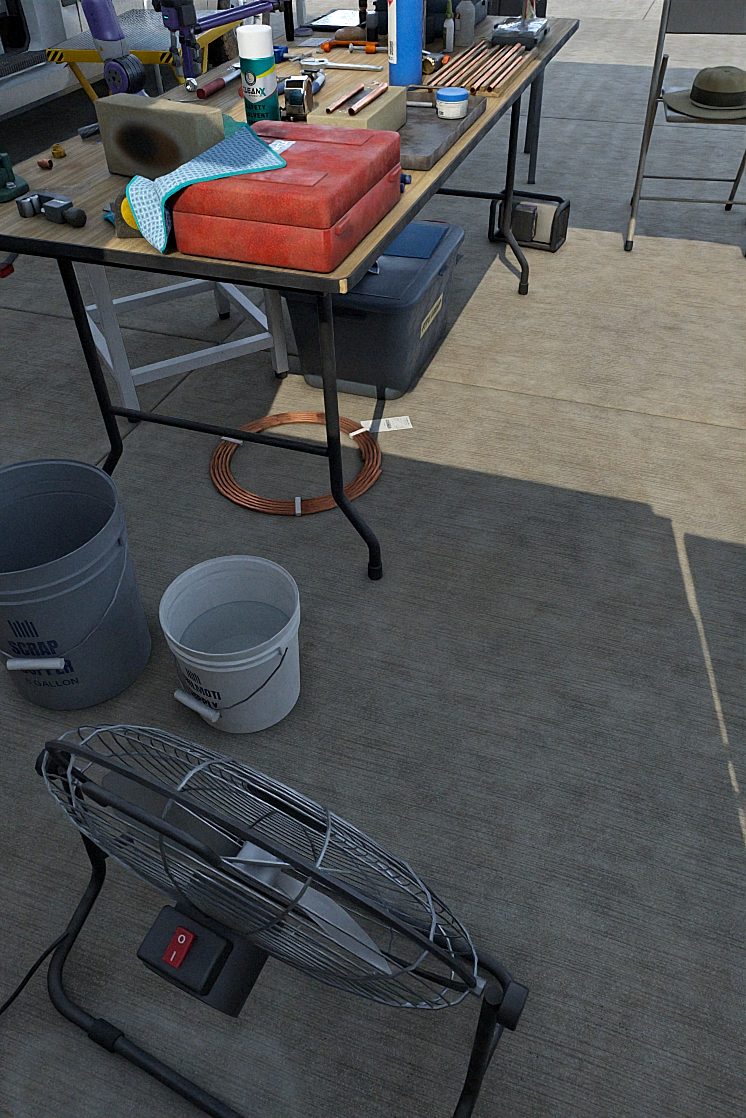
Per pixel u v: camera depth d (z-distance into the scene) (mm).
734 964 1147
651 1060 1062
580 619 1635
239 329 2580
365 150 1172
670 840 1285
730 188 3394
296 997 1129
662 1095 1034
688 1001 1113
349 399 2261
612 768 1383
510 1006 793
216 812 690
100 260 1207
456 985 917
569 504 1902
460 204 3333
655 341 2459
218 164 1123
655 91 2764
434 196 3408
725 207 3210
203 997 814
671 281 2760
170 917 826
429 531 1844
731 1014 1100
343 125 1429
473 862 1266
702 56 5108
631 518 1860
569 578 1722
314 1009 1117
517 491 1942
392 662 1565
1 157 1342
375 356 2154
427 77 1890
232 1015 835
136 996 1135
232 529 1865
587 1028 1092
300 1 2784
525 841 1290
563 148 3834
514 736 1435
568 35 2216
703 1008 1106
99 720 1481
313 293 1198
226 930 840
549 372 2341
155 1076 1047
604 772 1378
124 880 1258
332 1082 1053
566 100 4440
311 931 1195
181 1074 1064
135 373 2121
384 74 1920
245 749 1428
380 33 2247
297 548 1812
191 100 1731
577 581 1715
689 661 1549
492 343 2474
